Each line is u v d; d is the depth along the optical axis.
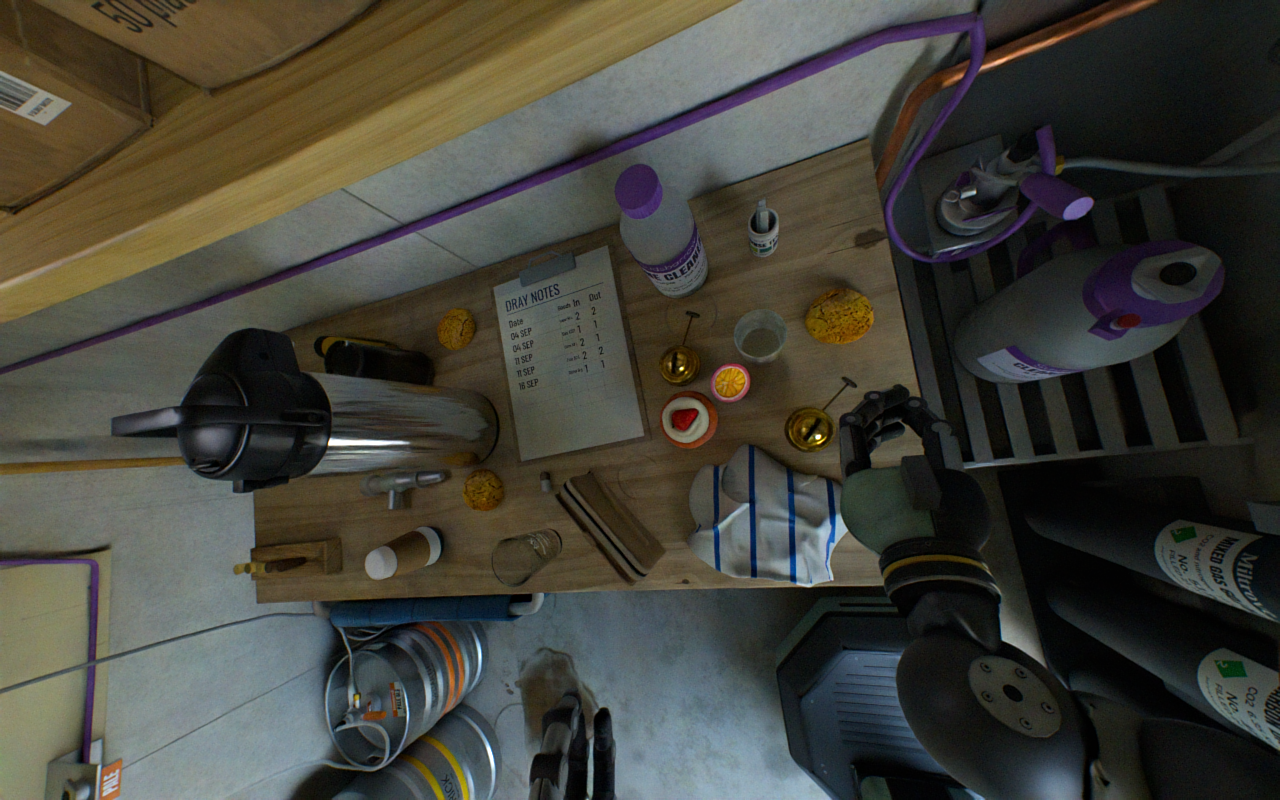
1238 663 0.711
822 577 0.496
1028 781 0.195
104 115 0.199
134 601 1.118
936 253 0.571
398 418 0.498
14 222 0.244
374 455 0.480
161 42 0.168
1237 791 0.179
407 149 0.176
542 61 0.146
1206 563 0.689
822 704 1.058
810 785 1.286
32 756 0.957
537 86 0.155
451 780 1.432
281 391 0.393
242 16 0.159
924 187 0.567
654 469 0.590
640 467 0.597
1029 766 0.195
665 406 0.538
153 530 1.165
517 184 0.505
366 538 0.762
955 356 0.831
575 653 1.561
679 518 0.575
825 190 0.534
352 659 1.383
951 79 0.423
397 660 1.371
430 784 1.383
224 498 1.312
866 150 0.521
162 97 0.205
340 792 1.348
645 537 0.551
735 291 0.565
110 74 0.196
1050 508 1.034
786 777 1.308
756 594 1.361
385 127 0.165
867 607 1.138
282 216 0.527
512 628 1.655
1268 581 0.617
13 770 0.937
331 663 1.522
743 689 1.361
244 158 0.185
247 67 0.179
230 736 1.251
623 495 0.604
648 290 0.607
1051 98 0.501
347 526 0.779
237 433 0.367
